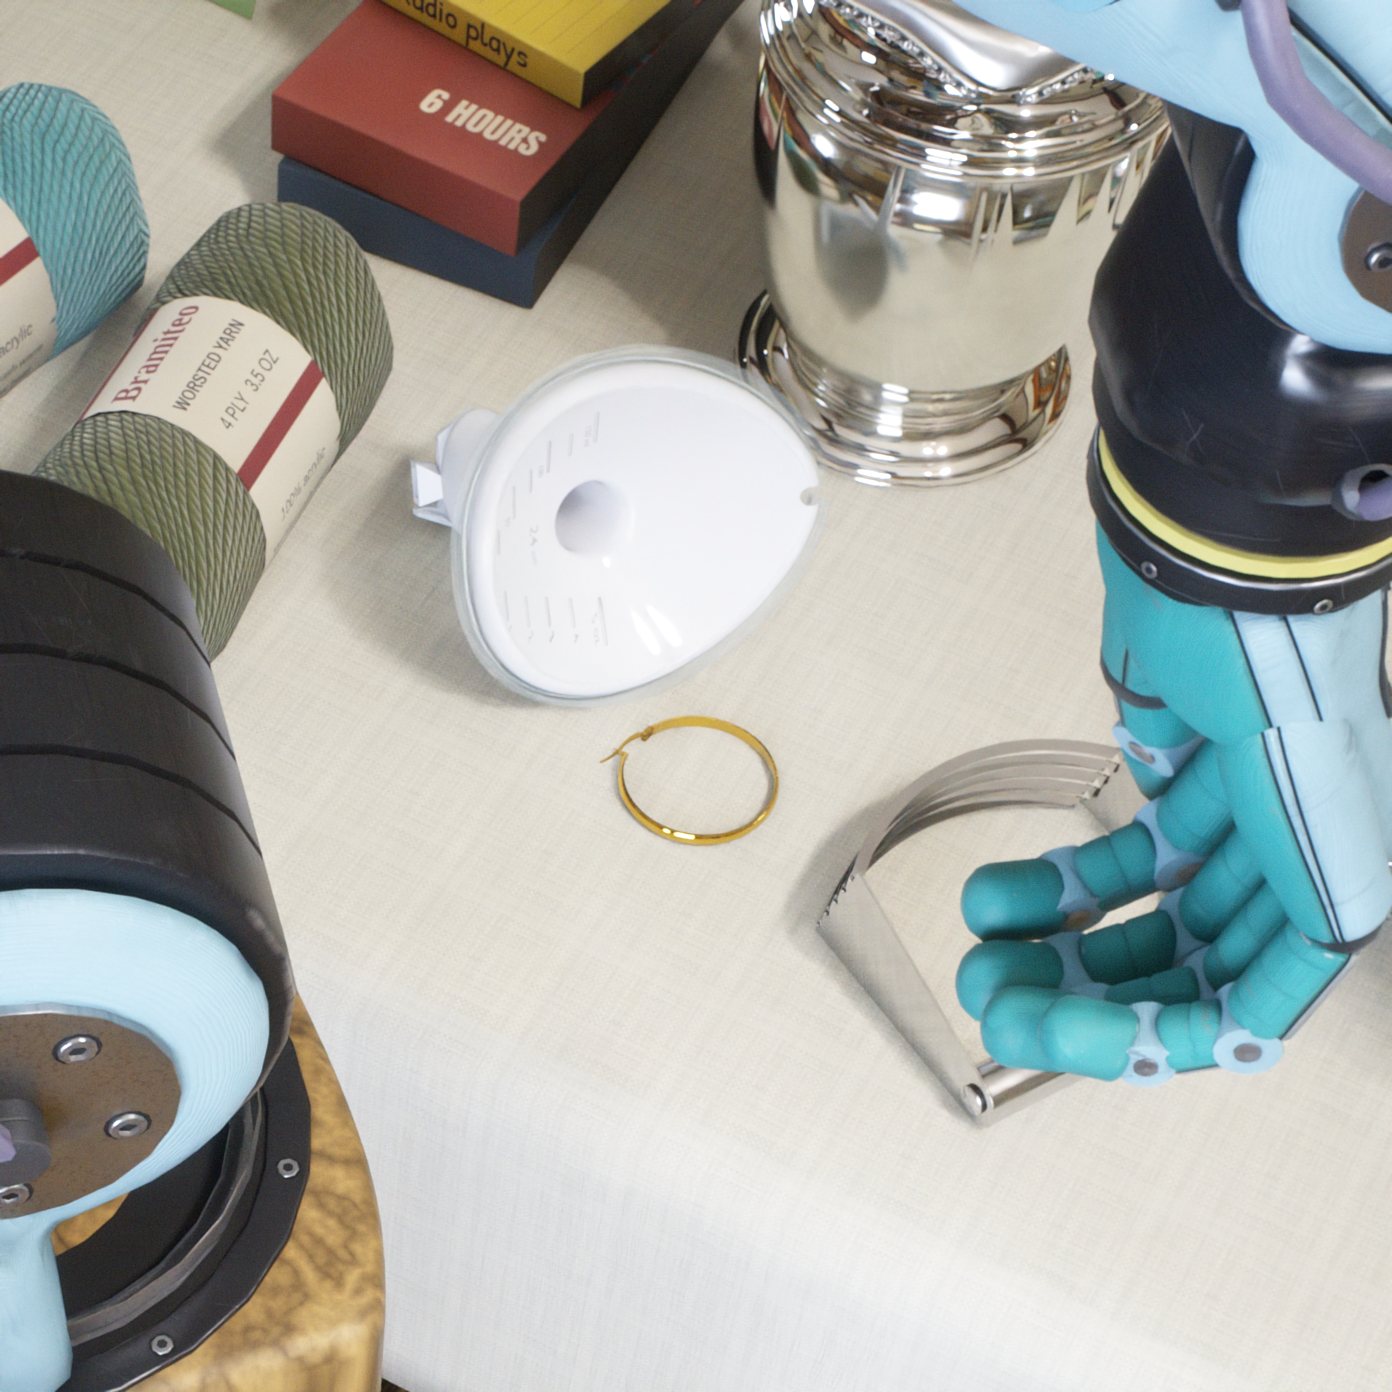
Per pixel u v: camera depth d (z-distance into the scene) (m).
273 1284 0.735
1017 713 1.122
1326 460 0.534
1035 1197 1.018
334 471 1.178
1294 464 0.535
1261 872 0.684
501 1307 1.134
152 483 1.057
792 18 1.071
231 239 1.122
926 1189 1.019
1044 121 1.044
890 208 1.069
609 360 1.060
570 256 1.239
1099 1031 0.677
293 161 1.224
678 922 1.072
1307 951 0.646
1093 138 1.048
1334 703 0.596
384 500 1.170
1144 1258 1.006
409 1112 1.074
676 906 1.076
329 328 1.114
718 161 1.268
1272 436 0.532
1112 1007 0.680
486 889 1.078
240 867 0.630
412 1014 1.053
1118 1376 0.989
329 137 1.205
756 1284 1.046
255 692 1.122
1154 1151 1.027
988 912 0.719
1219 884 0.693
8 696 0.616
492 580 1.069
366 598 1.145
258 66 1.292
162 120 1.275
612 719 1.118
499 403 1.197
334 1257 0.739
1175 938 0.708
